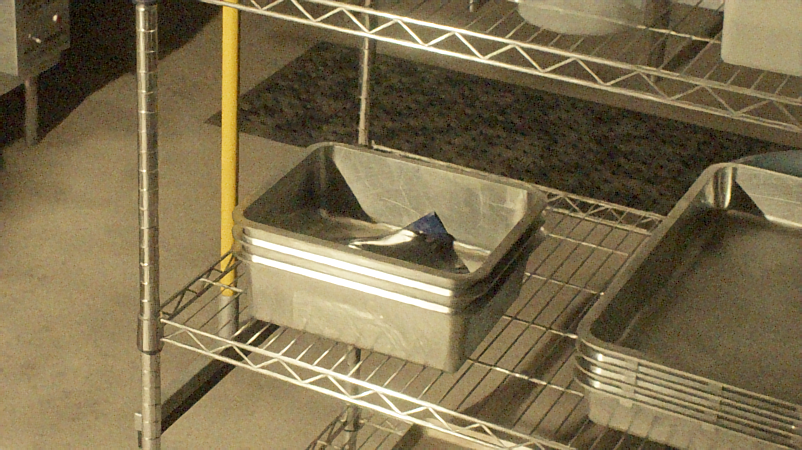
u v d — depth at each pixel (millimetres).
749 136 4263
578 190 3994
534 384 3312
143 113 2106
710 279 2217
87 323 3498
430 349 2108
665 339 2092
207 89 4495
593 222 3874
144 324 2233
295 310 2182
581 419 3212
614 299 2053
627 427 2002
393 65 4606
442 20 4912
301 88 4475
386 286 2095
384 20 4911
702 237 2306
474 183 2257
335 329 2166
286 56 4684
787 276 2224
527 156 4137
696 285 2204
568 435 3168
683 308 2155
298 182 2297
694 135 4241
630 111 4369
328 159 2344
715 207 2355
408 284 2065
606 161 4129
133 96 4455
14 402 3254
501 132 4251
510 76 4574
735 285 2204
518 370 3354
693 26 4880
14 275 3663
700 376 1906
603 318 2028
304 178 2311
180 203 3947
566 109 4370
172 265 3702
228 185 2463
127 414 3221
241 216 2162
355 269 2095
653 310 2148
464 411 3233
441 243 2282
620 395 1968
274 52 4708
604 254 3750
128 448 3128
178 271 3680
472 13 4959
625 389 1975
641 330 2110
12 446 3132
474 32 1849
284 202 2270
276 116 4342
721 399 1903
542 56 4691
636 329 2108
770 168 2846
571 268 3697
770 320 2131
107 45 4746
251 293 2205
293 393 3283
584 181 4027
